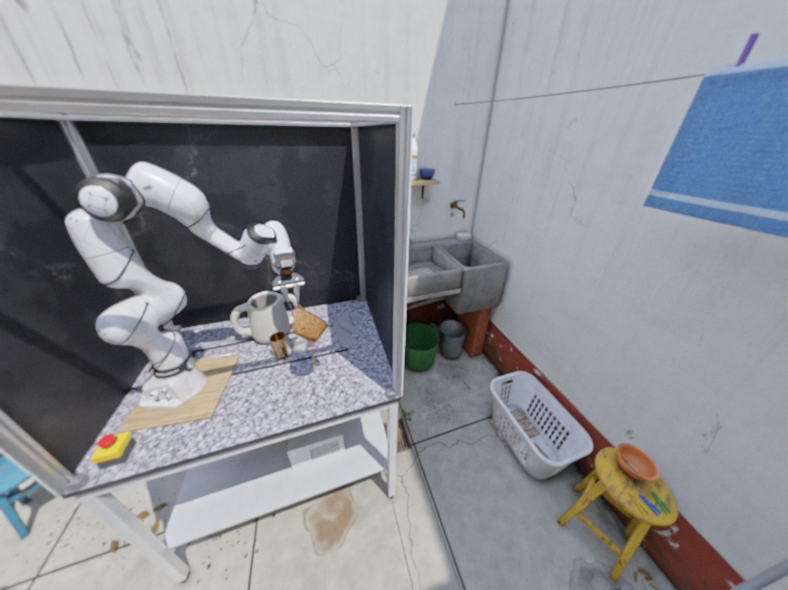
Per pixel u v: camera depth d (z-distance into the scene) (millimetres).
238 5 1286
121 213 698
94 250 721
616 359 1291
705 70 890
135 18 1202
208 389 1036
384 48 1550
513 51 1656
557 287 1566
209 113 473
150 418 928
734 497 954
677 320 1046
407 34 1555
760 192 623
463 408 1918
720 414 962
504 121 1807
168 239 1160
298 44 1421
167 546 1075
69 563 1205
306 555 1240
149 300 842
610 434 1369
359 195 1312
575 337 1493
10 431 631
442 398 1987
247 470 1320
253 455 1381
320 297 1537
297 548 1260
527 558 1243
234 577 1175
